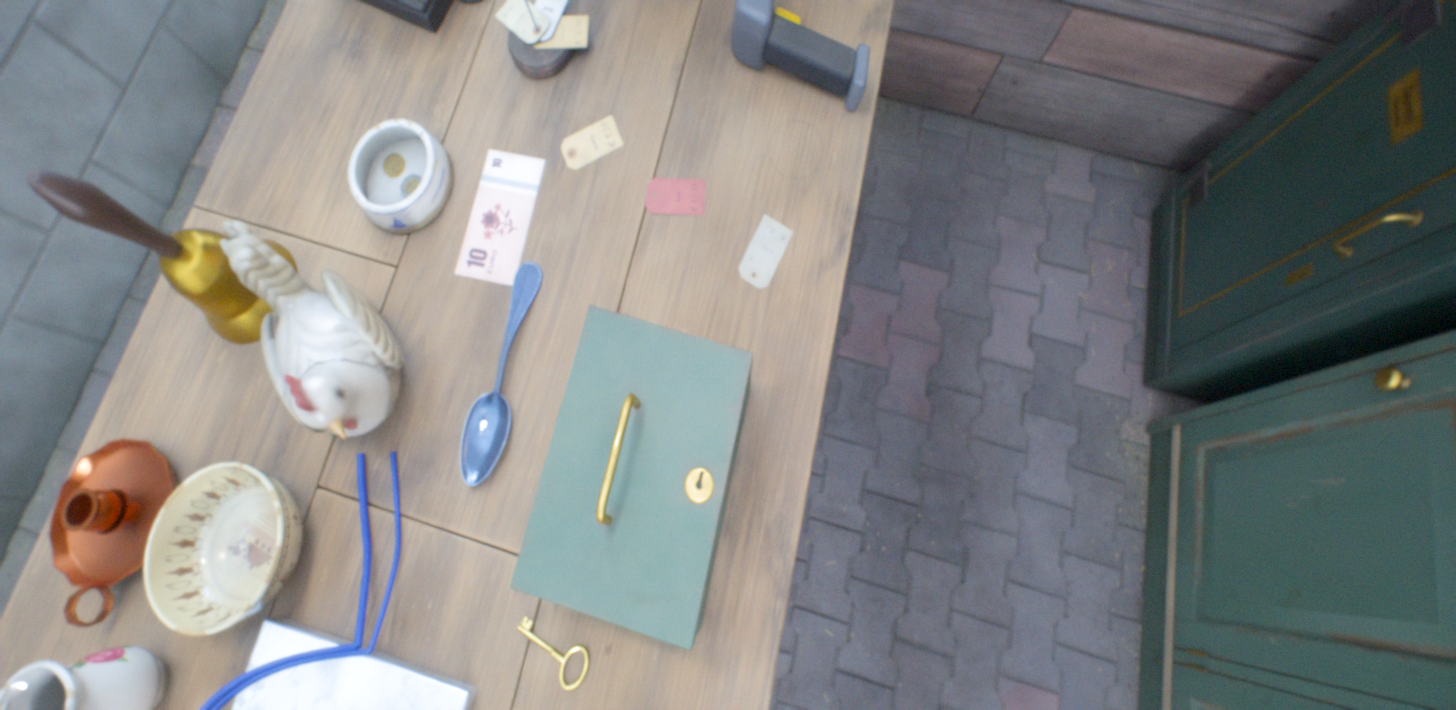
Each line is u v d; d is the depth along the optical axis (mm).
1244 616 1041
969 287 1500
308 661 408
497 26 590
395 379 472
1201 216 1321
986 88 1499
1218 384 1290
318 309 439
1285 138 1125
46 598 469
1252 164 1197
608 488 367
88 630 463
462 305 521
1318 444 963
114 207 402
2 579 1380
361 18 596
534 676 448
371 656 438
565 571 383
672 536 387
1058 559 1341
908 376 1448
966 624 1313
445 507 479
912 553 1351
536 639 449
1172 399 1426
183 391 507
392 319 519
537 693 445
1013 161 1582
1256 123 1206
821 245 527
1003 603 1322
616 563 384
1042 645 1299
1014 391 1434
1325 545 917
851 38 578
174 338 519
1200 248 1303
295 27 595
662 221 536
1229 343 1161
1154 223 1512
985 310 1484
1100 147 1559
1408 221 857
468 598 463
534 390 501
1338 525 903
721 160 549
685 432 403
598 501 365
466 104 570
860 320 1486
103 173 1439
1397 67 928
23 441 1386
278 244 534
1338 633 877
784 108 561
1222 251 1233
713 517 390
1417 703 756
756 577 462
